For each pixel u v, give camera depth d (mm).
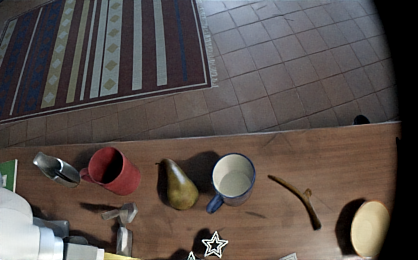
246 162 453
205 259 485
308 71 1335
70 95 2287
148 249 555
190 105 1714
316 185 413
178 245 526
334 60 1238
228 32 1761
